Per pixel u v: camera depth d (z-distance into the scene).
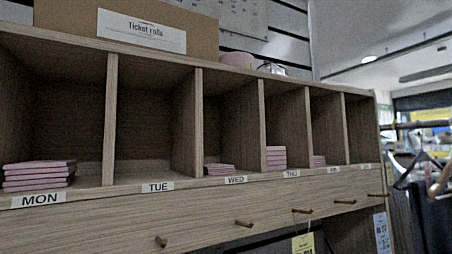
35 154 0.343
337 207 0.427
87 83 0.385
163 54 0.293
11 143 0.276
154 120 0.435
